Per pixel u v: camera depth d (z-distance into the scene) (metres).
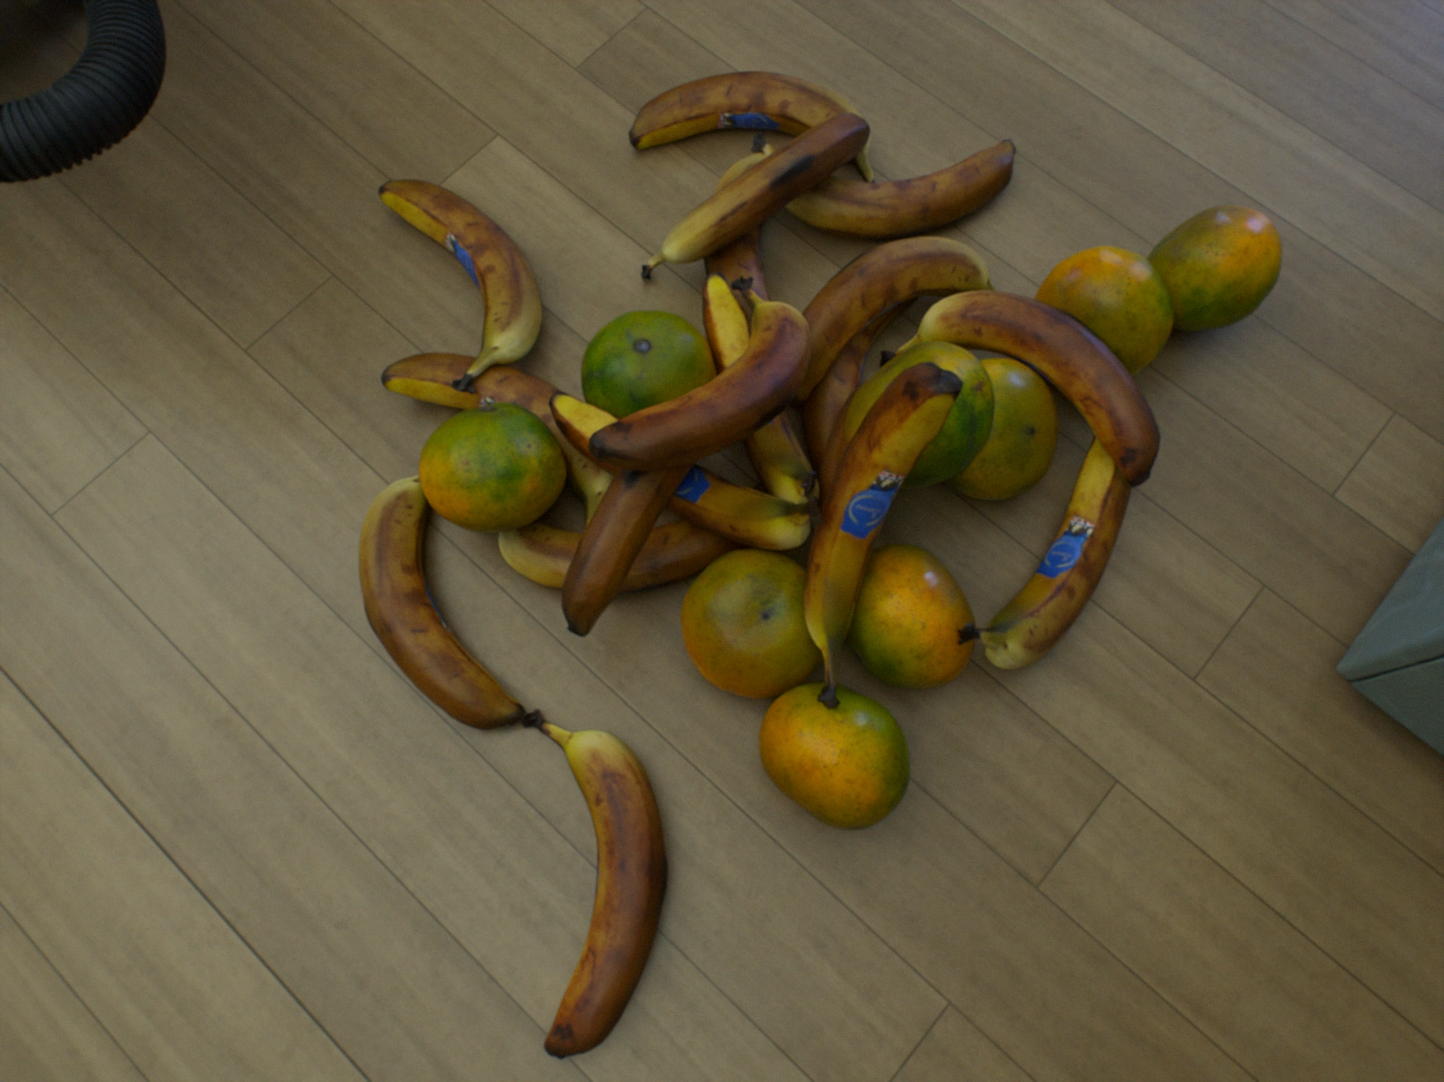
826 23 0.707
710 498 0.527
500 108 0.685
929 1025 0.505
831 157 0.594
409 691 0.559
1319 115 0.681
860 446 0.452
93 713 0.556
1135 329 0.551
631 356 0.549
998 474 0.538
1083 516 0.555
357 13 0.712
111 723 0.554
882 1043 0.503
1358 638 0.530
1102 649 0.565
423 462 0.526
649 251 0.649
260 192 0.664
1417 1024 0.504
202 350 0.627
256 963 0.515
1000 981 0.511
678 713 0.555
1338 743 0.548
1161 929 0.519
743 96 0.652
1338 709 0.554
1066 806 0.538
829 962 0.515
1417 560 0.539
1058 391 0.616
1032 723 0.552
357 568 0.582
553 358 0.625
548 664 0.564
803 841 0.533
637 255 0.648
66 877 0.529
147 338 0.630
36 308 0.637
